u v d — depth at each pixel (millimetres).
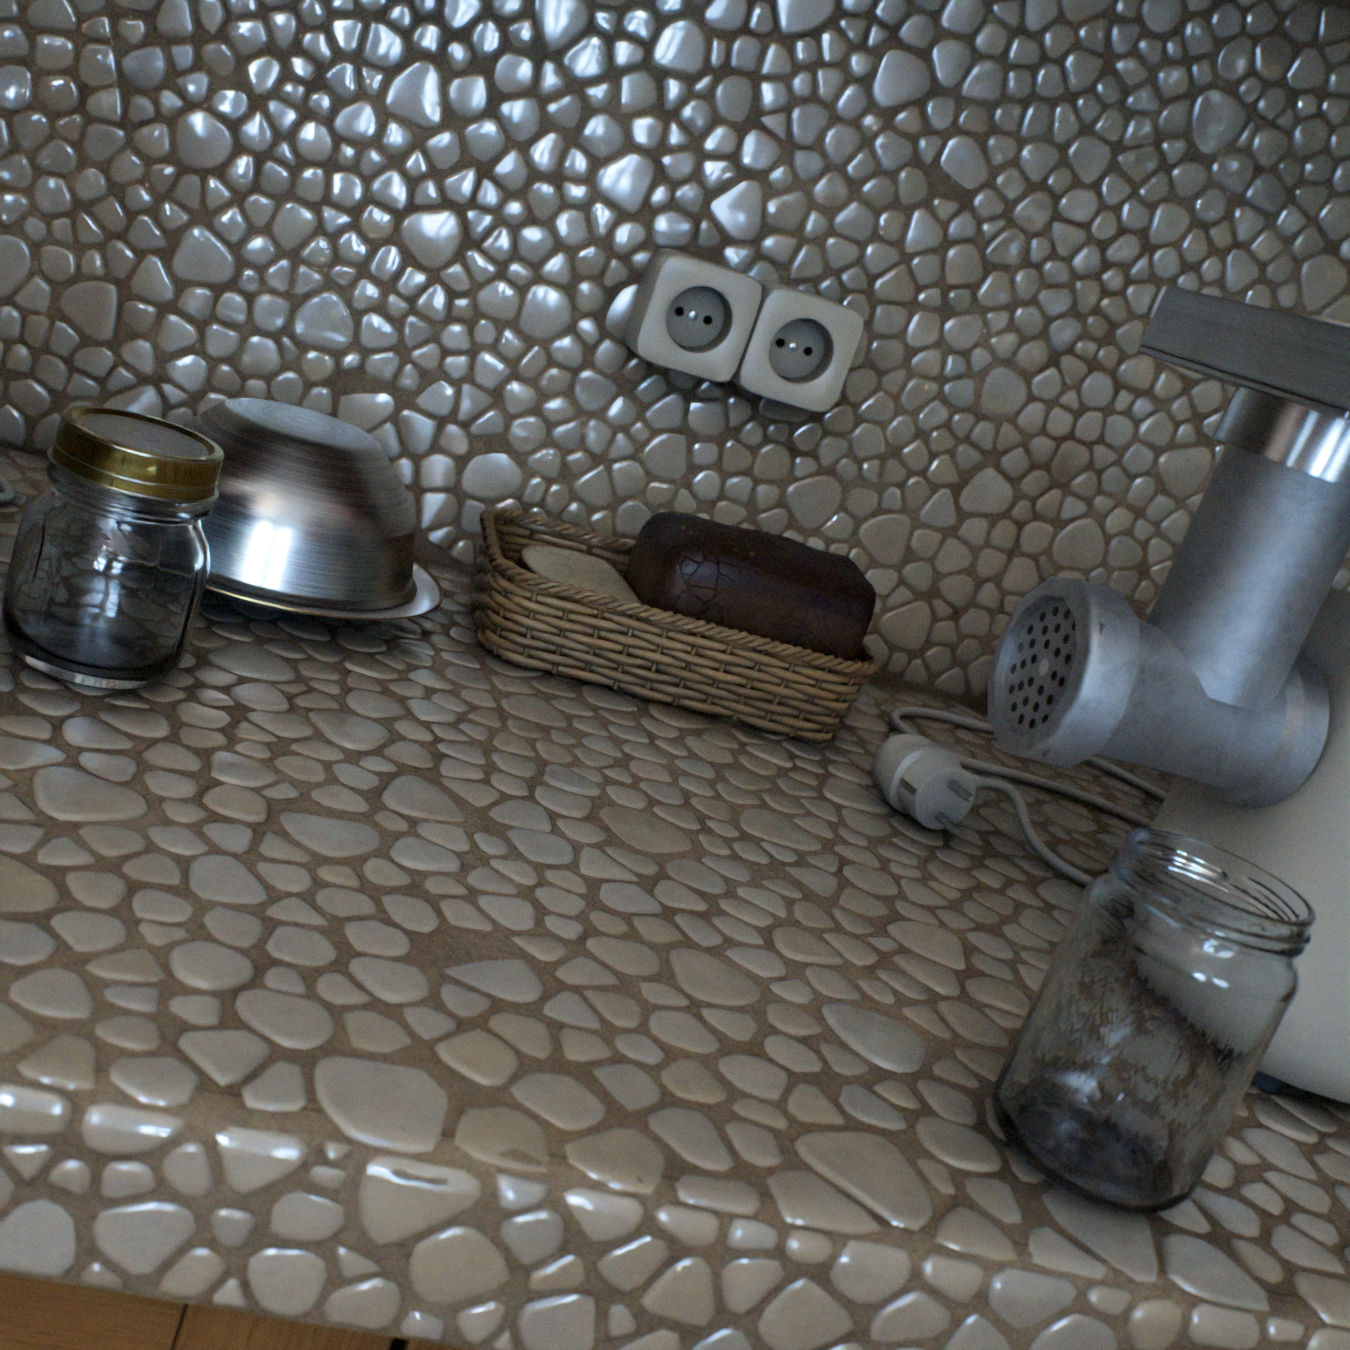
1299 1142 626
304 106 940
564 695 866
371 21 928
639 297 987
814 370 1002
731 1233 469
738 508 1054
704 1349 480
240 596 787
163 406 989
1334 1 990
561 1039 527
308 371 991
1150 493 1085
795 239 1000
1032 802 944
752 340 977
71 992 466
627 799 747
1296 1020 642
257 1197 444
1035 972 702
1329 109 1011
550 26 940
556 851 665
